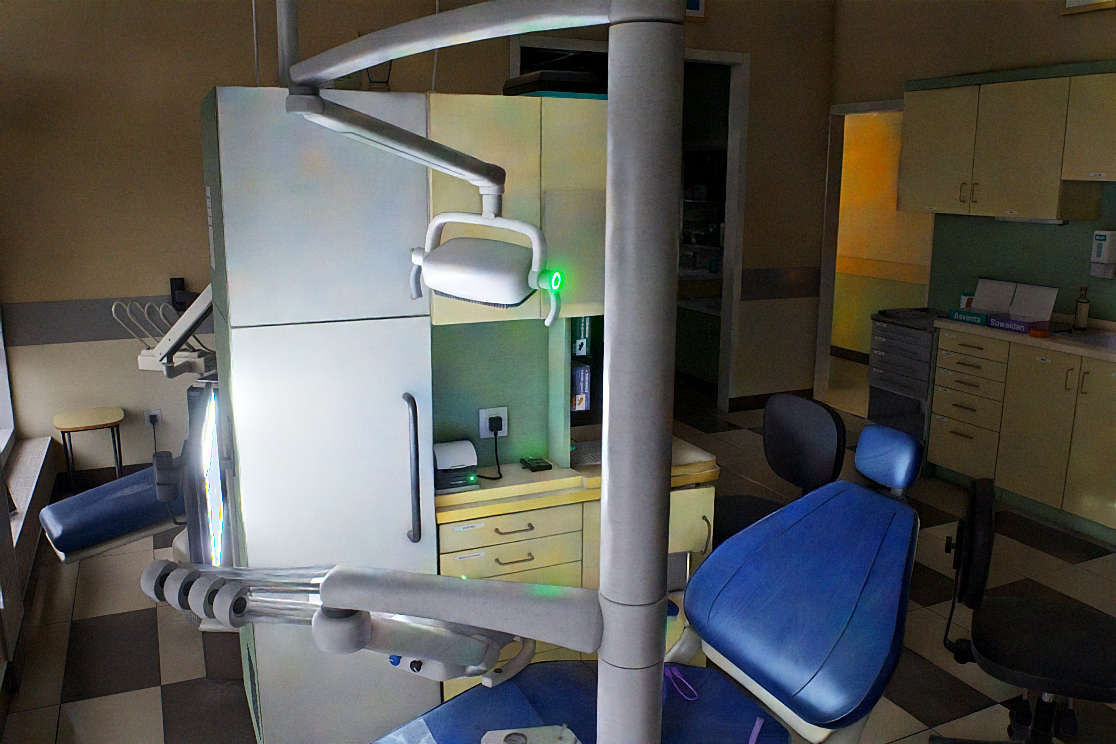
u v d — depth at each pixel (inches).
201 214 185.96
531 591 47.78
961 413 187.21
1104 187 177.23
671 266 42.70
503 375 99.96
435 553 91.62
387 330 84.97
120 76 174.43
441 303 86.05
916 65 218.84
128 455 189.02
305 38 187.64
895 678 117.45
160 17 175.30
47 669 117.19
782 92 240.32
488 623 47.49
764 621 76.47
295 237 79.75
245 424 81.11
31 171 171.13
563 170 88.62
